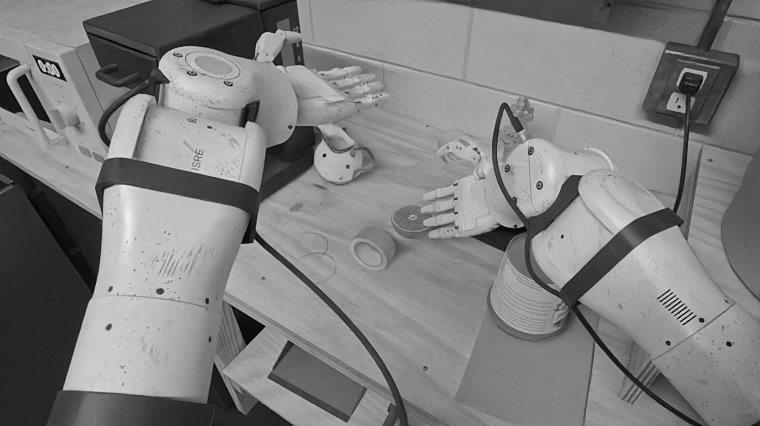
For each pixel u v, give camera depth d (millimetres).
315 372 1233
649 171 833
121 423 225
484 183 512
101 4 909
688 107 628
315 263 718
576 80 813
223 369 1250
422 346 602
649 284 347
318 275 699
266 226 785
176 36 584
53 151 980
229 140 317
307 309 651
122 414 226
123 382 234
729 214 498
